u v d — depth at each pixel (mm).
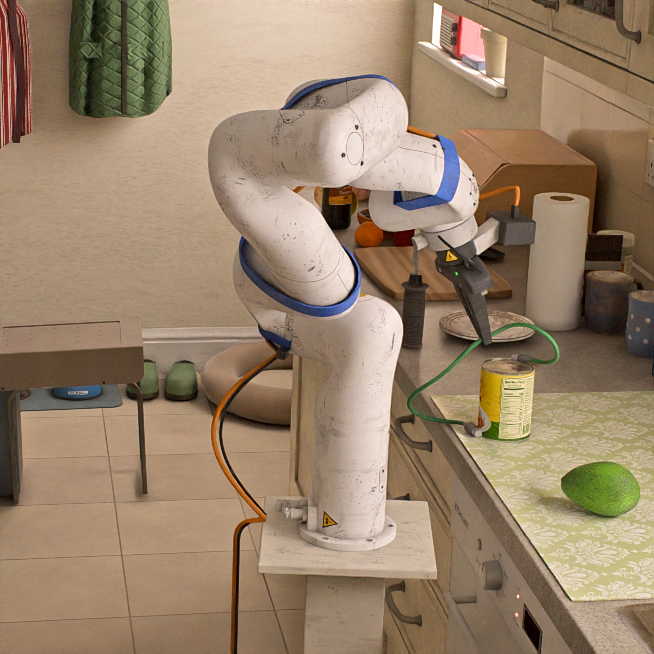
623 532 2084
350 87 1906
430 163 2057
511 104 4228
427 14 5093
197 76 5203
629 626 1841
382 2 5236
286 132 1818
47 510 4346
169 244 5346
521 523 2098
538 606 2069
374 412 2054
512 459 2307
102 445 4803
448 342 2822
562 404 2535
